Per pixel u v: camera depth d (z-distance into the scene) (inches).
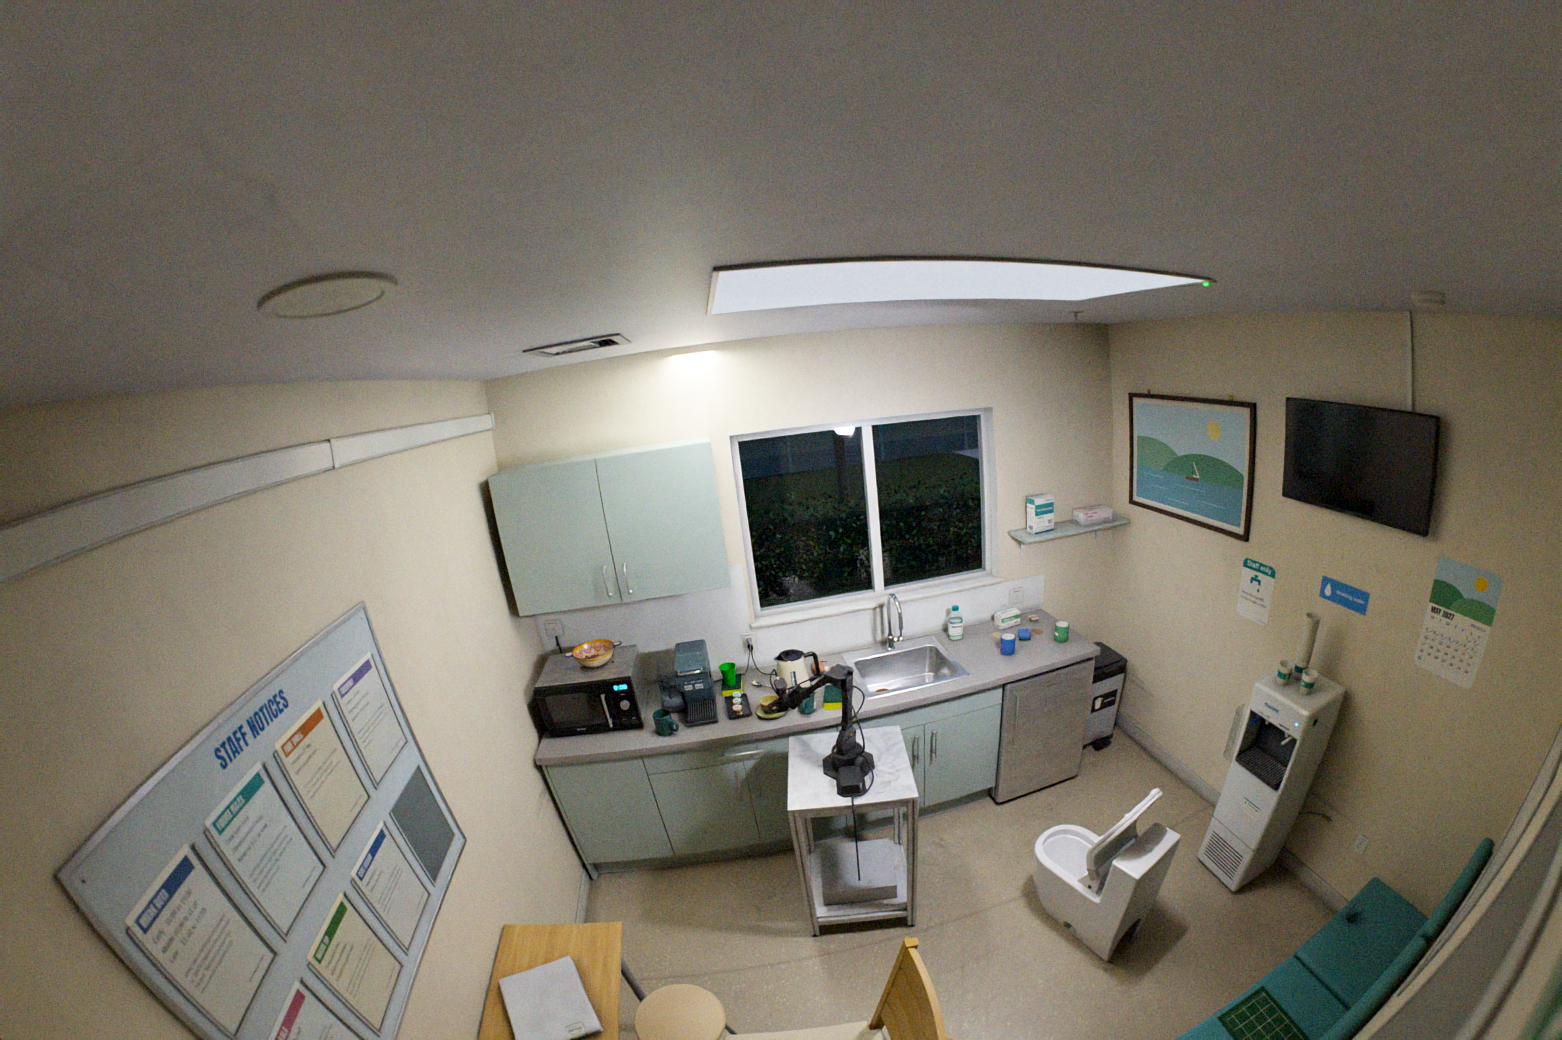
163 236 8.03
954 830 106.13
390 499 58.15
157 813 15.75
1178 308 75.29
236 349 22.24
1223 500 89.42
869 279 46.85
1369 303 44.74
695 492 94.86
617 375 99.44
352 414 50.38
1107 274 45.21
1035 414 116.42
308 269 16.39
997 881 90.08
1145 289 53.80
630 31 8.88
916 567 287.28
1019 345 112.22
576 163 15.58
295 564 38.29
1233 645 89.53
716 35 9.66
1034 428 117.11
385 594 54.14
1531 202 6.93
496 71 8.99
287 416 38.37
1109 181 20.47
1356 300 44.44
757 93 12.91
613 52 9.59
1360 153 11.02
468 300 31.22
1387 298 38.79
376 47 6.37
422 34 6.65
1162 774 107.06
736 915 89.71
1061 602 128.93
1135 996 57.33
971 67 11.64
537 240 23.00
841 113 14.71
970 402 113.06
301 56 5.41
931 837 105.27
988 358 111.63
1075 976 64.97
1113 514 123.60
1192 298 61.41
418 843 46.47
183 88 3.97
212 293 13.66
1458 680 40.17
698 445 93.18
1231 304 64.47
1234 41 7.73
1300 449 67.36
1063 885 72.74
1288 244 26.57
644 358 99.67
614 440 102.05
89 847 9.25
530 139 12.98
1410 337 44.43
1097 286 53.41
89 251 5.81
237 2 3.10
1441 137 7.25
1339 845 57.69
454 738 63.38
